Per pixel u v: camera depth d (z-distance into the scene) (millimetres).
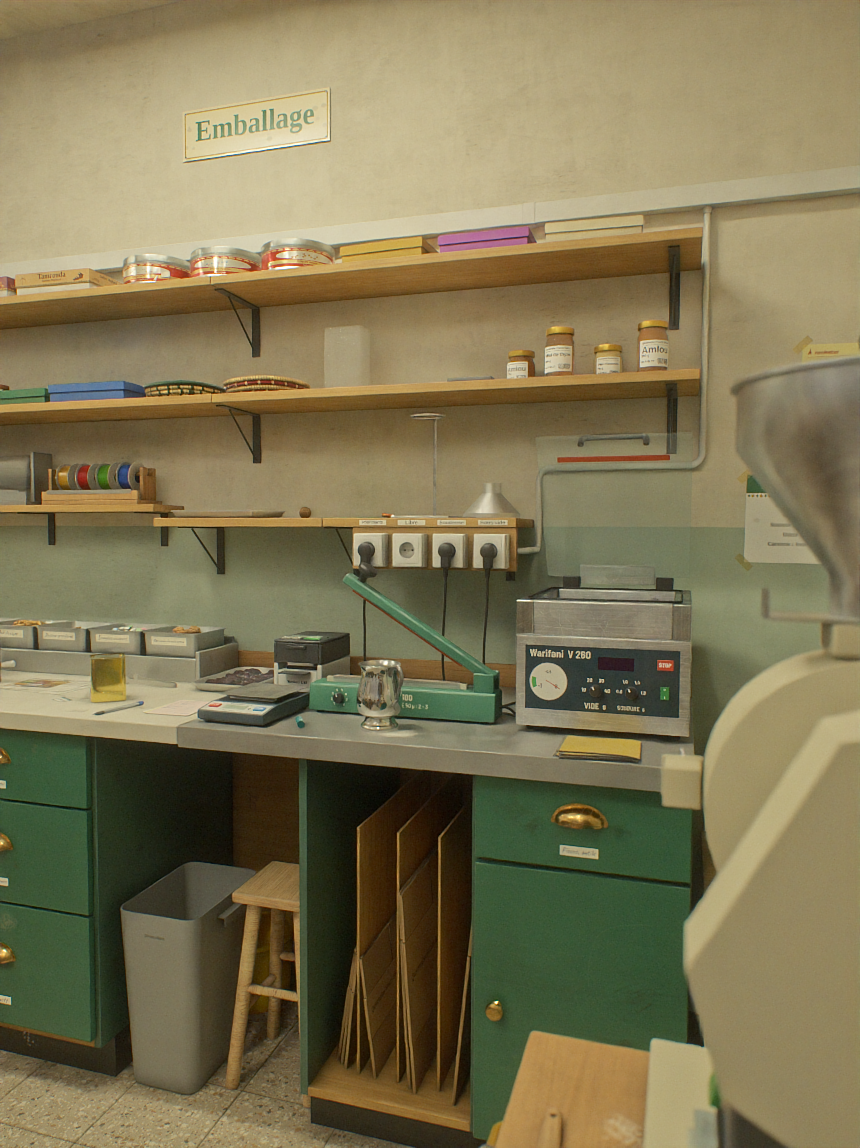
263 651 2408
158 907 2067
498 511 2008
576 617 1660
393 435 2268
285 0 2297
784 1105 377
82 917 1889
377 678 1680
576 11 2069
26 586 2662
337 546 2333
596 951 1541
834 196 1919
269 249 2099
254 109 2335
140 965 1908
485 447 2193
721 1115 518
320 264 2107
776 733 585
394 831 1988
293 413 2352
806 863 369
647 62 2025
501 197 2147
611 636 1642
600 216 2047
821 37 1911
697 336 2023
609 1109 708
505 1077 1606
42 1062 2023
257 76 2333
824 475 545
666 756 682
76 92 2513
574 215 2059
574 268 2001
